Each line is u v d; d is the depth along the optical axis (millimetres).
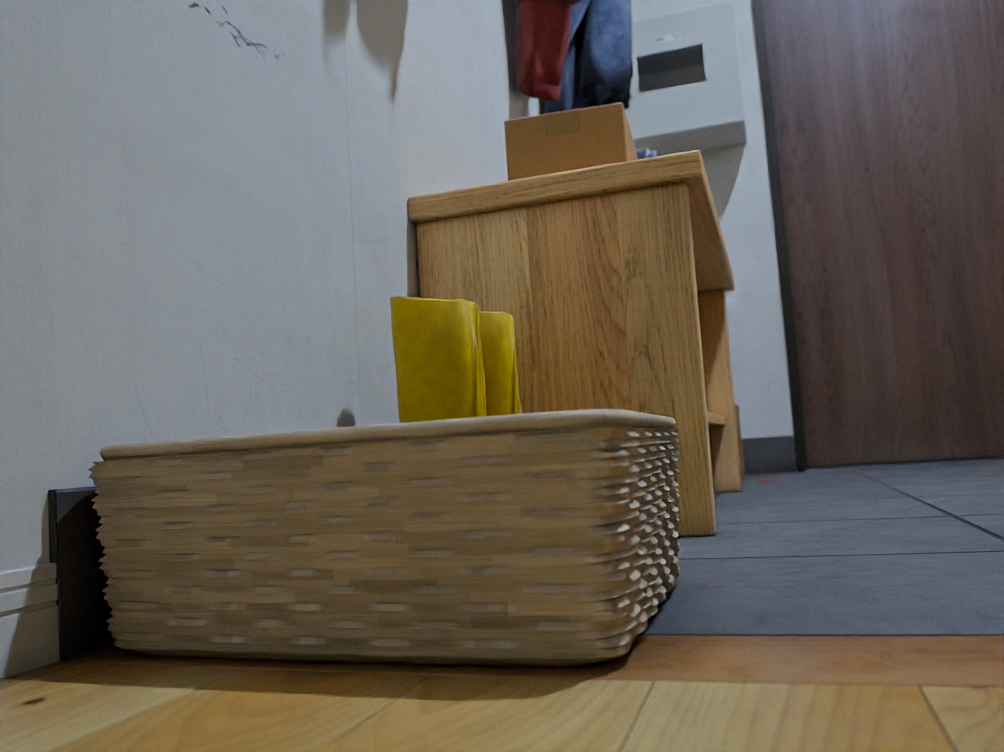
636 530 436
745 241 2334
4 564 458
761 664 387
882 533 836
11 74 490
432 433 418
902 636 420
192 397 623
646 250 956
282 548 444
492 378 893
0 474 461
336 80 888
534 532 401
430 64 1161
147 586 472
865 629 441
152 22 614
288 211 775
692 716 321
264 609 448
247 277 704
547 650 400
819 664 380
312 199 819
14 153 488
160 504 468
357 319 888
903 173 2297
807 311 2354
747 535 895
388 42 1029
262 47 755
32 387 487
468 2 1352
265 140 747
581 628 393
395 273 990
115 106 571
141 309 579
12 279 479
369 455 431
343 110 898
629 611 406
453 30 1268
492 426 408
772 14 2439
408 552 422
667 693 352
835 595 538
